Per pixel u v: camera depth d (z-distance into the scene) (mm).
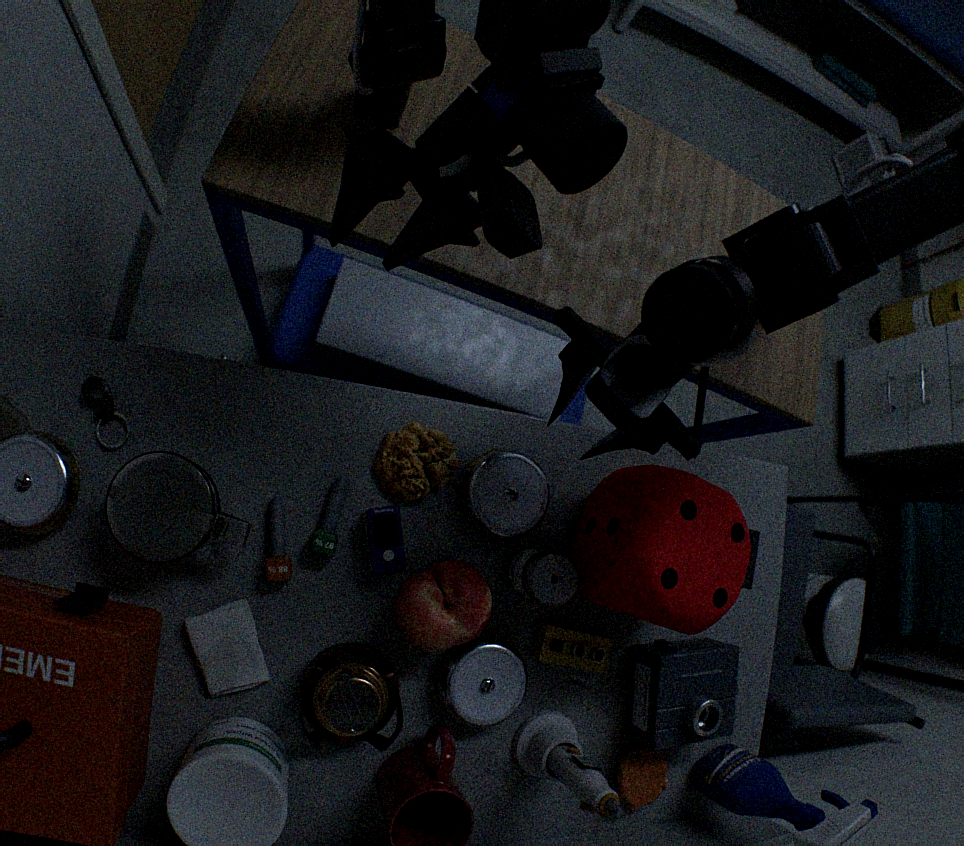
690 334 333
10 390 466
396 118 575
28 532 437
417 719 548
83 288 1018
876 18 1502
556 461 622
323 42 570
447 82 610
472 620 497
